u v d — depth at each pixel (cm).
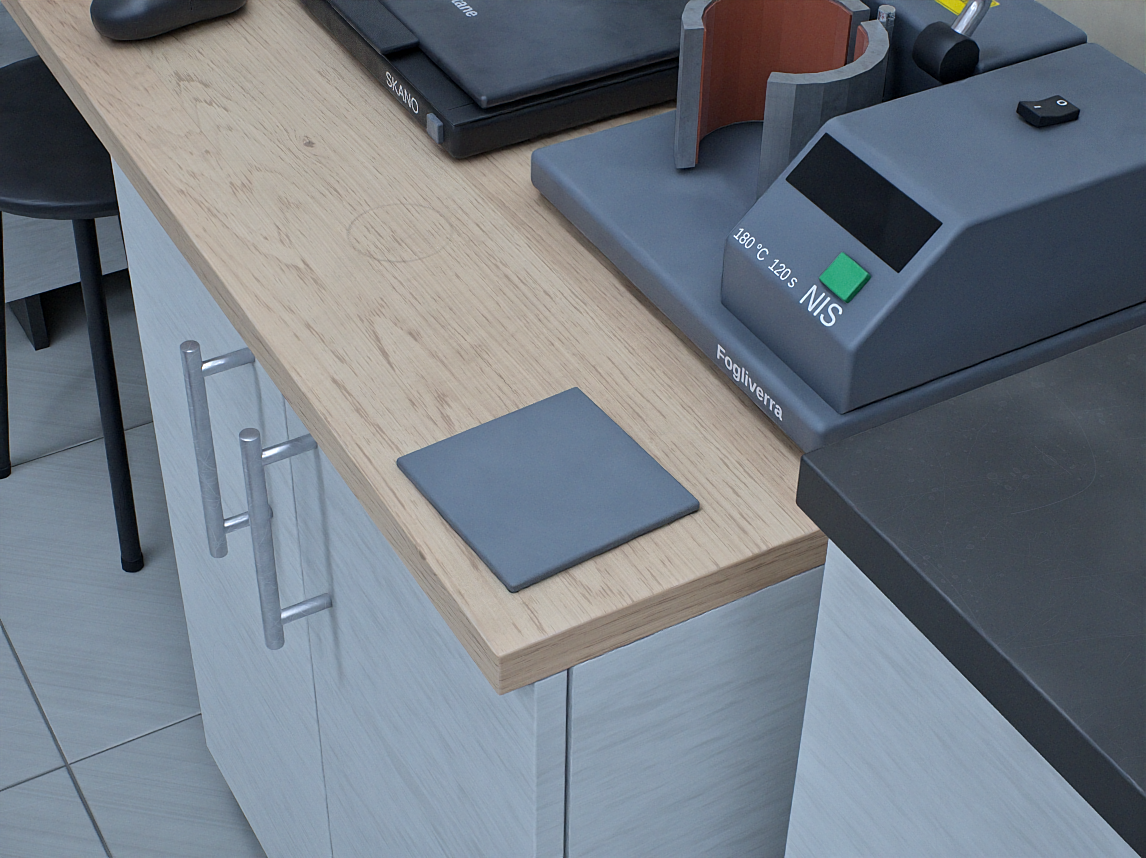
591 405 98.3
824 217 94.8
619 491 93.2
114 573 200.5
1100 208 94.4
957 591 71.8
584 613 87.5
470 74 117.1
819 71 110.9
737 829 104.7
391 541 94.2
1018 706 69.4
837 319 92.0
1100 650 69.5
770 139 102.4
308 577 119.4
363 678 115.2
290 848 152.0
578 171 110.7
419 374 101.1
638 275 104.9
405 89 120.1
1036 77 100.7
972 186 92.2
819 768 89.6
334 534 110.8
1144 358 83.3
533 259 109.6
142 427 219.2
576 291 107.2
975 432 79.2
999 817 76.8
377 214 113.0
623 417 98.6
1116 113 97.9
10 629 193.9
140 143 118.9
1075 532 74.5
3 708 185.6
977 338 95.4
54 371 227.0
